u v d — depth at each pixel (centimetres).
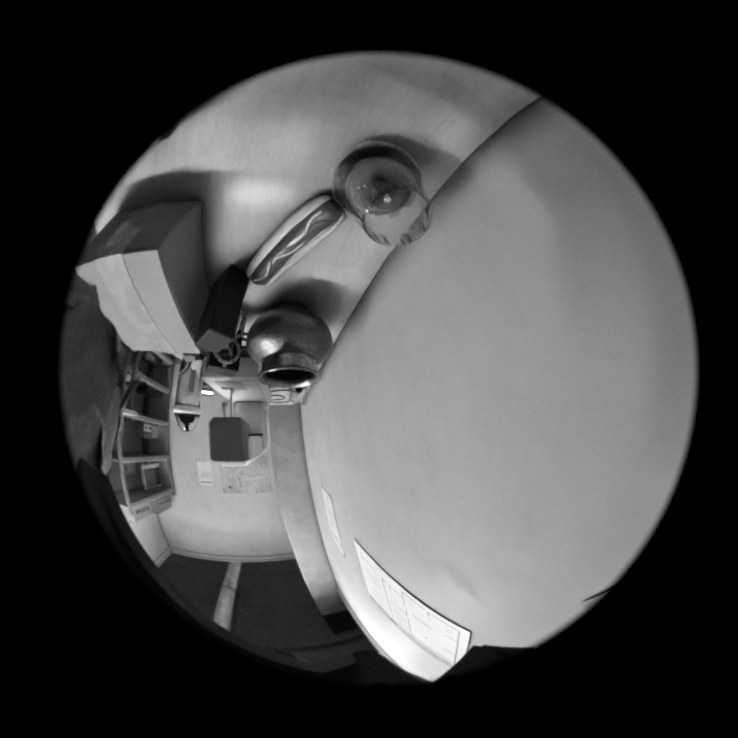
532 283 8.9
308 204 12.1
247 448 34.0
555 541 5.0
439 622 8.8
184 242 8.4
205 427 150.5
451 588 10.8
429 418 18.0
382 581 24.2
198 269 13.7
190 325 15.2
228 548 102.8
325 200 12.0
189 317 14.5
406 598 16.5
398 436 22.7
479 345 13.2
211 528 104.5
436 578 13.2
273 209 12.8
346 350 40.4
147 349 13.6
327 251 20.3
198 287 15.2
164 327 12.3
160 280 7.4
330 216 13.4
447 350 16.1
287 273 22.1
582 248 5.1
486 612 5.5
